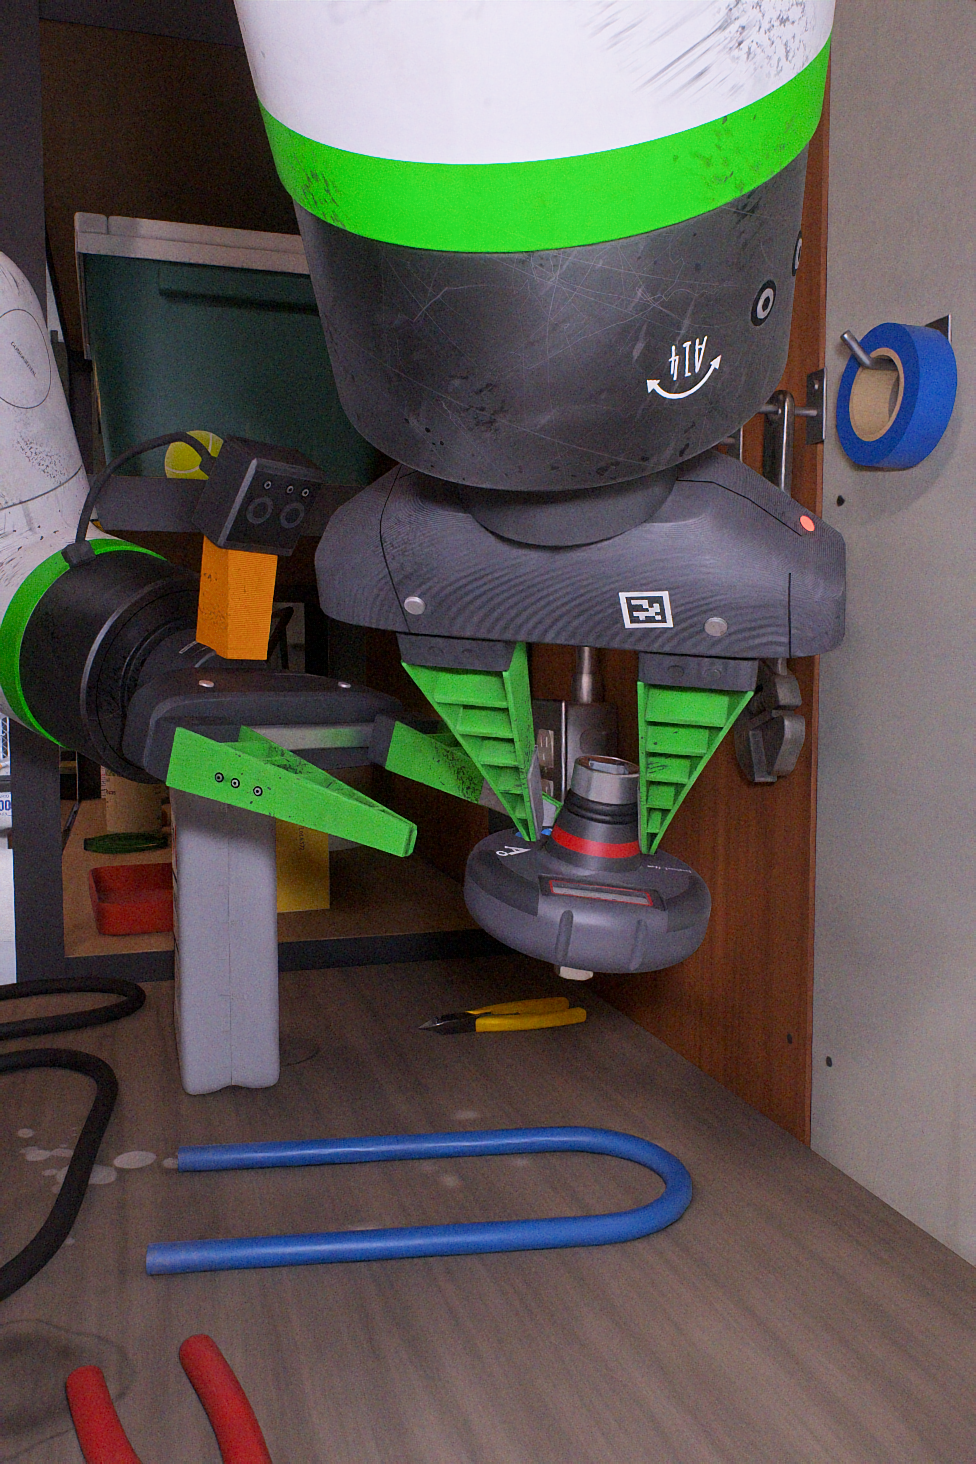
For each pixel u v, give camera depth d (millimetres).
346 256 211
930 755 552
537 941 370
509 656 333
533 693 1098
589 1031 850
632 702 881
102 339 1144
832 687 628
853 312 603
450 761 500
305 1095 725
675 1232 551
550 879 385
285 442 1201
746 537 277
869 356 527
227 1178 609
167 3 959
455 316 206
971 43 515
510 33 167
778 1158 633
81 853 1516
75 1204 560
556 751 900
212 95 1131
